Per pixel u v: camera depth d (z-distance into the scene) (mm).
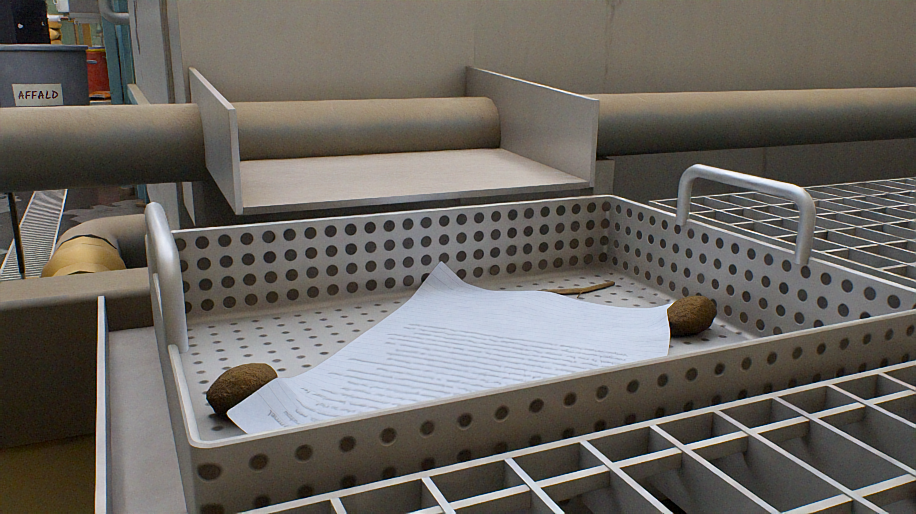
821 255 592
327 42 844
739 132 992
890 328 400
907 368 383
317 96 854
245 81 819
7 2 4345
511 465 291
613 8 1134
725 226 683
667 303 631
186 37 785
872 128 1090
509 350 528
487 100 860
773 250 532
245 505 277
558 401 323
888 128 1104
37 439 569
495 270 675
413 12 874
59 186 703
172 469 389
